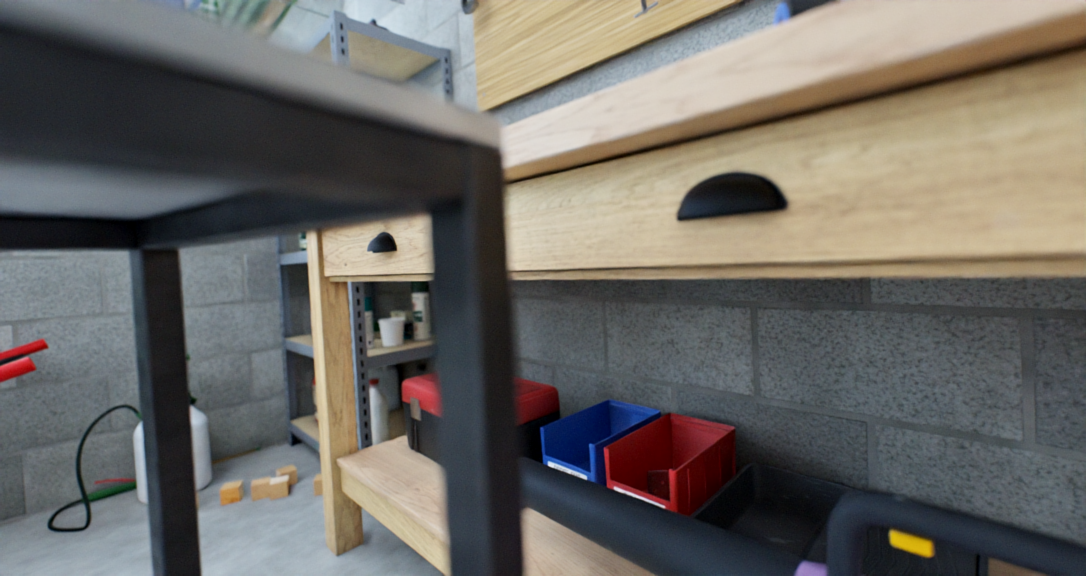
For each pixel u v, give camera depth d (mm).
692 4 976
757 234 398
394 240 860
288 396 1888
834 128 353
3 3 97
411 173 190
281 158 146
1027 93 281
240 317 1838
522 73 1354
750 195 380
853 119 345
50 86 104
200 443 1534
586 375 1282
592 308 1255
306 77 152
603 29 1141
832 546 440
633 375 1172
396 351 1483
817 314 867
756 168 396
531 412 994
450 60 1649
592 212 525
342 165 164
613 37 1121
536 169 554
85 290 1527
